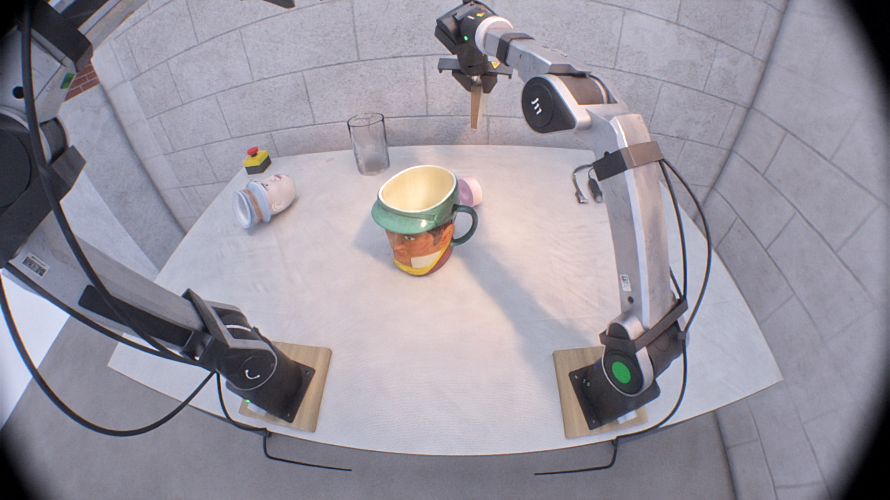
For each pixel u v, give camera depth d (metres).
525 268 0.520
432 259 0.488
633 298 0.234
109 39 0.538
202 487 0.673
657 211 0.216
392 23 0.671
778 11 0.371
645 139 0.208
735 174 0.788
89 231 0.972
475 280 0.507
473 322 0.448
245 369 0.247
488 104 0.840
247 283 0.516
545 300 0.468
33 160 0.058
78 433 0.644
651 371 0.215
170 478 0.660
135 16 0.512
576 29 0.635
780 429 0.441
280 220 0.655
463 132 0.918
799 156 0.469
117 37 0.544
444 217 0.430
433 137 0.938
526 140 0.919
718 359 0.340
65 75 0.067
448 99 0.838
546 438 0.312
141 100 0.762
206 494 0.657
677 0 0.490
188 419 0.868
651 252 0.217
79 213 0.864
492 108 0.849
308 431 0.326
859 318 0.268
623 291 0.245
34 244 0.073
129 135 0.874
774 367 0.294
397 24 0.673
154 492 0.594
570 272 0.507
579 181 0.722
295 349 0.405
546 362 0.390
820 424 0.308
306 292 0.499
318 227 0.627
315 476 0.785
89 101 0.626
